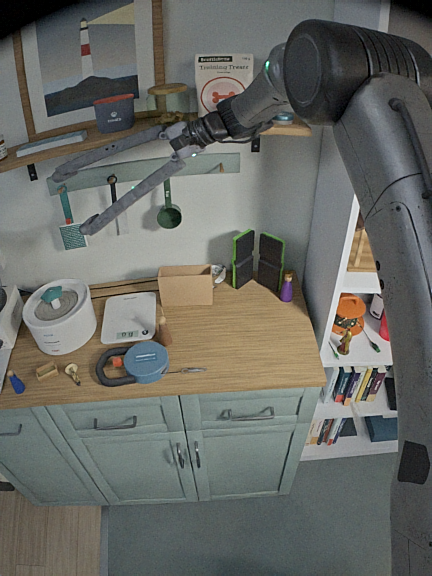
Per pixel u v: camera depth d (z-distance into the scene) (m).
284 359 1.051
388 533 1.630
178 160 0.671
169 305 1.149
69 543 1.589
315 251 1.102
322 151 0.879
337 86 0.221
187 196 1.011
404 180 0.231
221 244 1.166
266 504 1.706
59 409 1.025
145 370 0.984
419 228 0.236
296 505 1.703
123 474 1.392
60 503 1.574
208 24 0.563
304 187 1.008
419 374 0.268
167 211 1.023
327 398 1.480
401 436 0.307
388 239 0.263
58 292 0.973
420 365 0.265
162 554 1.584
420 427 0.277
